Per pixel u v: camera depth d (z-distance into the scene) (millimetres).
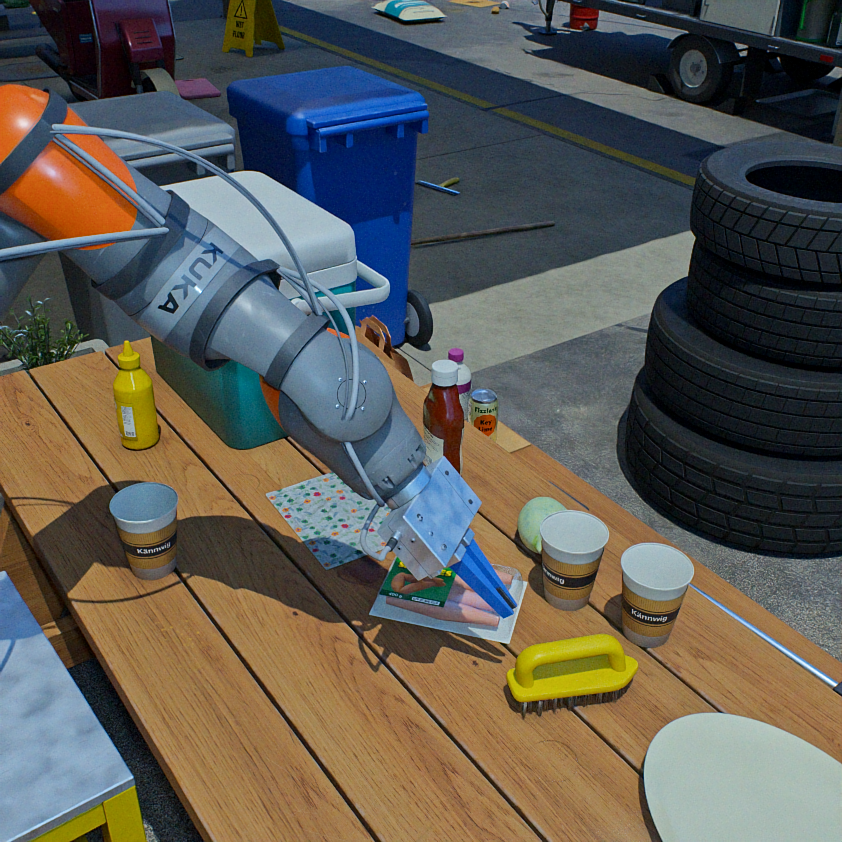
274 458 1664
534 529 1431
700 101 6422
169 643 1304
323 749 1166
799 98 6616
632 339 3687
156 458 1658
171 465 1642
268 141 3139
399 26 8361
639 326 3777
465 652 1300
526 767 1149
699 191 2542
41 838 1145
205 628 1328
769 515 2578
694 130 5964
